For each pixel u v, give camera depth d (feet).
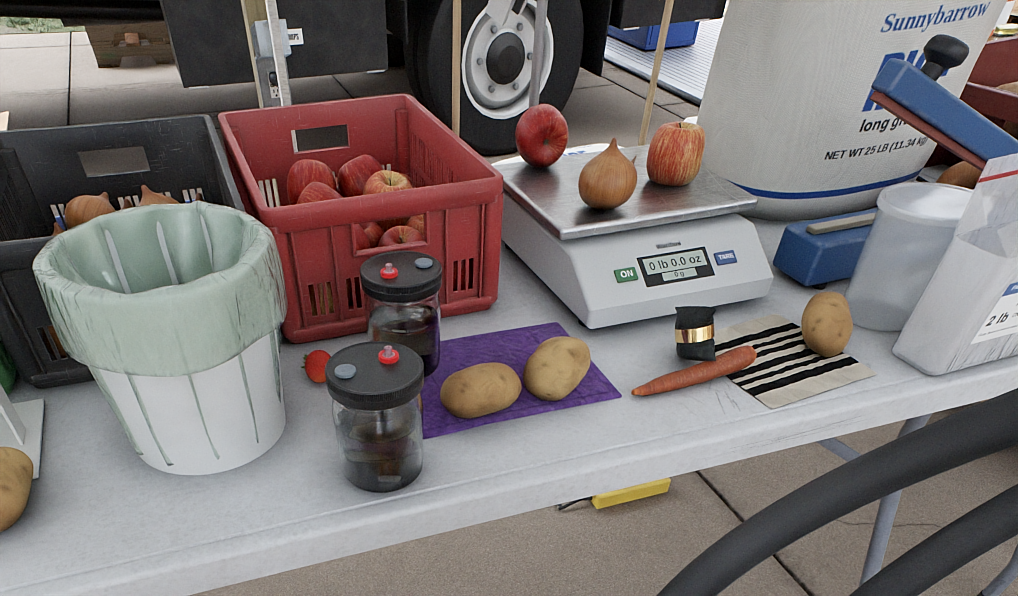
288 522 2.232
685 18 11.106
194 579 2.164
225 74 9.684
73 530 2.215
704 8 11.100
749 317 3.088
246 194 3.052
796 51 3.244
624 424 2.562
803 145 3.458
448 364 2.826
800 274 3.215
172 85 14.844
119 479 2.382
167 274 2.433
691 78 14.226
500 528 5.665
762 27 3.327
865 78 3.272
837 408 2.622
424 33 10.431
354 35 9.844
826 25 3.153
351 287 2.871
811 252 3.129
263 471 2.401
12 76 15.197
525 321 3.082
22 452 2.258
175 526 2.222
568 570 5.348
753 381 2.735
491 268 2.985
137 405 2.172
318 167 3.317
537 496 2.407
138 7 11.781
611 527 5.660
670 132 3.035
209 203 3.591
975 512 0.239
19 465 2.213
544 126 3.173
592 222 2.919
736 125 3.594
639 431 2.533
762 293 3.106
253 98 14.183
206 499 2.307
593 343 2.950
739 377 2.757
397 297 2.443
